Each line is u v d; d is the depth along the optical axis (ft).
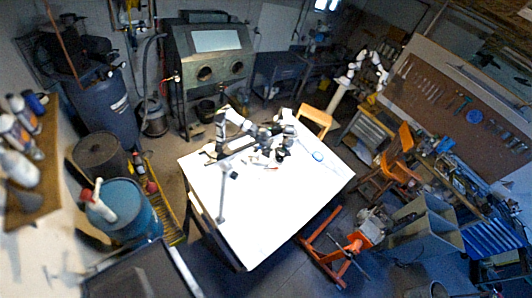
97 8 4.005
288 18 9.277
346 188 8.627
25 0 2.738
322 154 6.145
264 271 5.420
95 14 4.070
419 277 6.279
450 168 6.991
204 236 5.675
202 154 4.985
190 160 4.754
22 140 1.699
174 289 2.639
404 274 6.263
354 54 15.305
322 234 6.770
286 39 10.432
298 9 9.186
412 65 7.561
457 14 8.787
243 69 7.075
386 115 8.595
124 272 2.339
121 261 2.643
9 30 2.405
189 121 8.874
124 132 5.513
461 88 6.435
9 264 1.248
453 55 6.253
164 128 7.617
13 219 1.448
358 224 4.646
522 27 5.167
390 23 12.056
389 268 6.332
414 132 8.414
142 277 2.599
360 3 12.181
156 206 5.792
